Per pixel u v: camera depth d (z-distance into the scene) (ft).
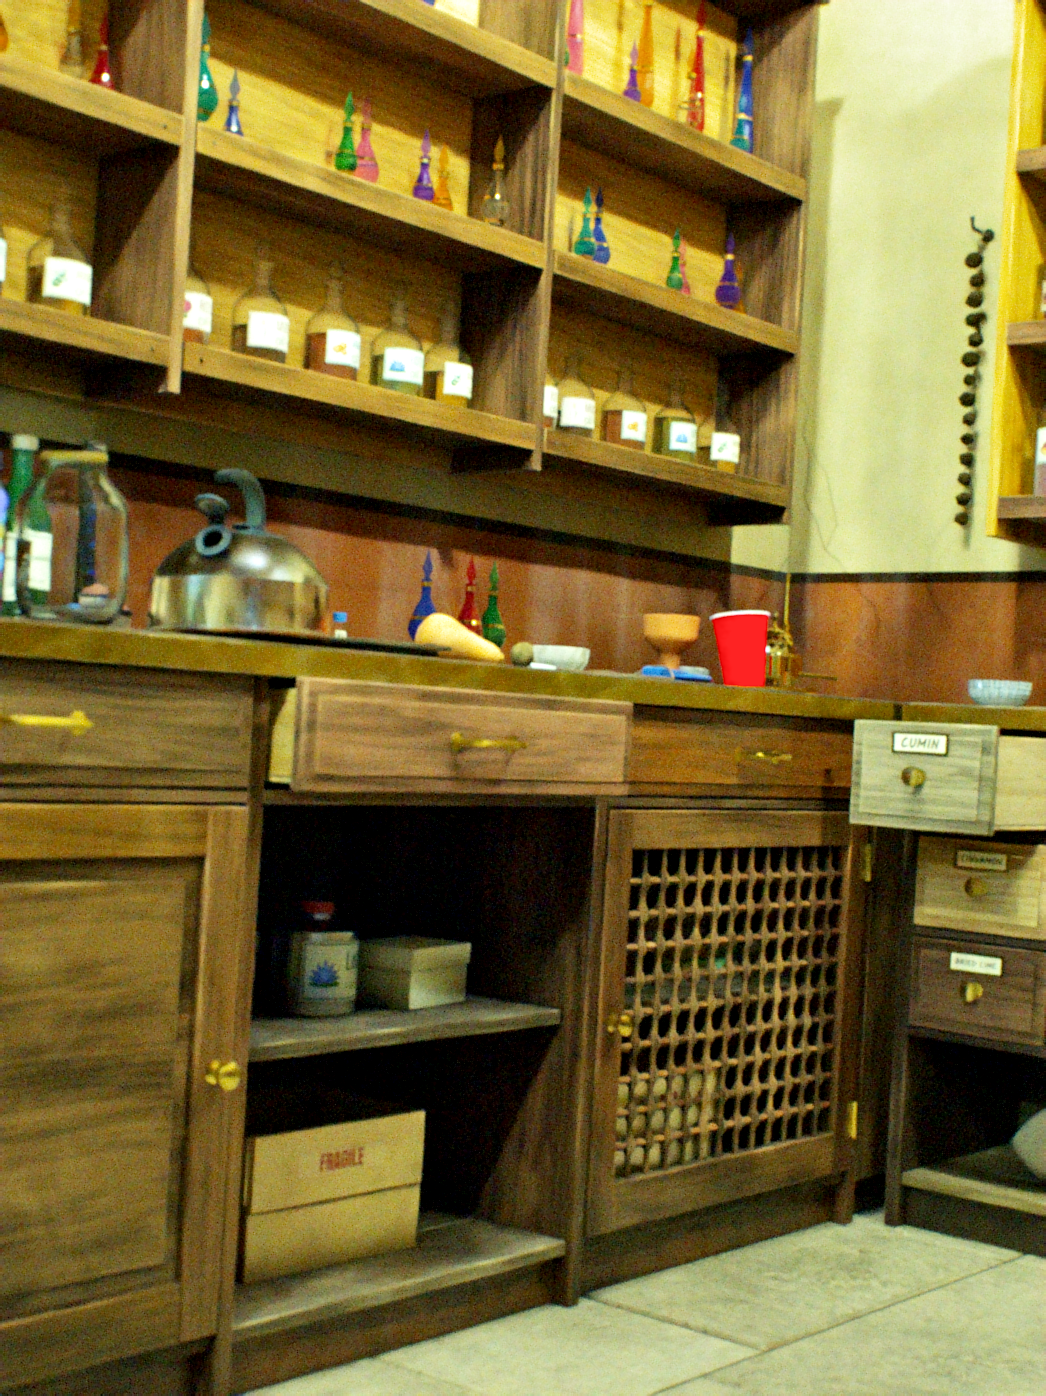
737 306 11.746
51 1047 6.505
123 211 8.346
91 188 8.449
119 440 8.669
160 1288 6.886
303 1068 9.599
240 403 9.135
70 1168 6.581
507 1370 7.805
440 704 7.621
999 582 11.844
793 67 11.802
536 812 8.925
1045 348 11.269
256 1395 7.352
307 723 7.096
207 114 8.384
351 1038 7.766
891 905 10.718
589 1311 8.662
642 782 8.925
